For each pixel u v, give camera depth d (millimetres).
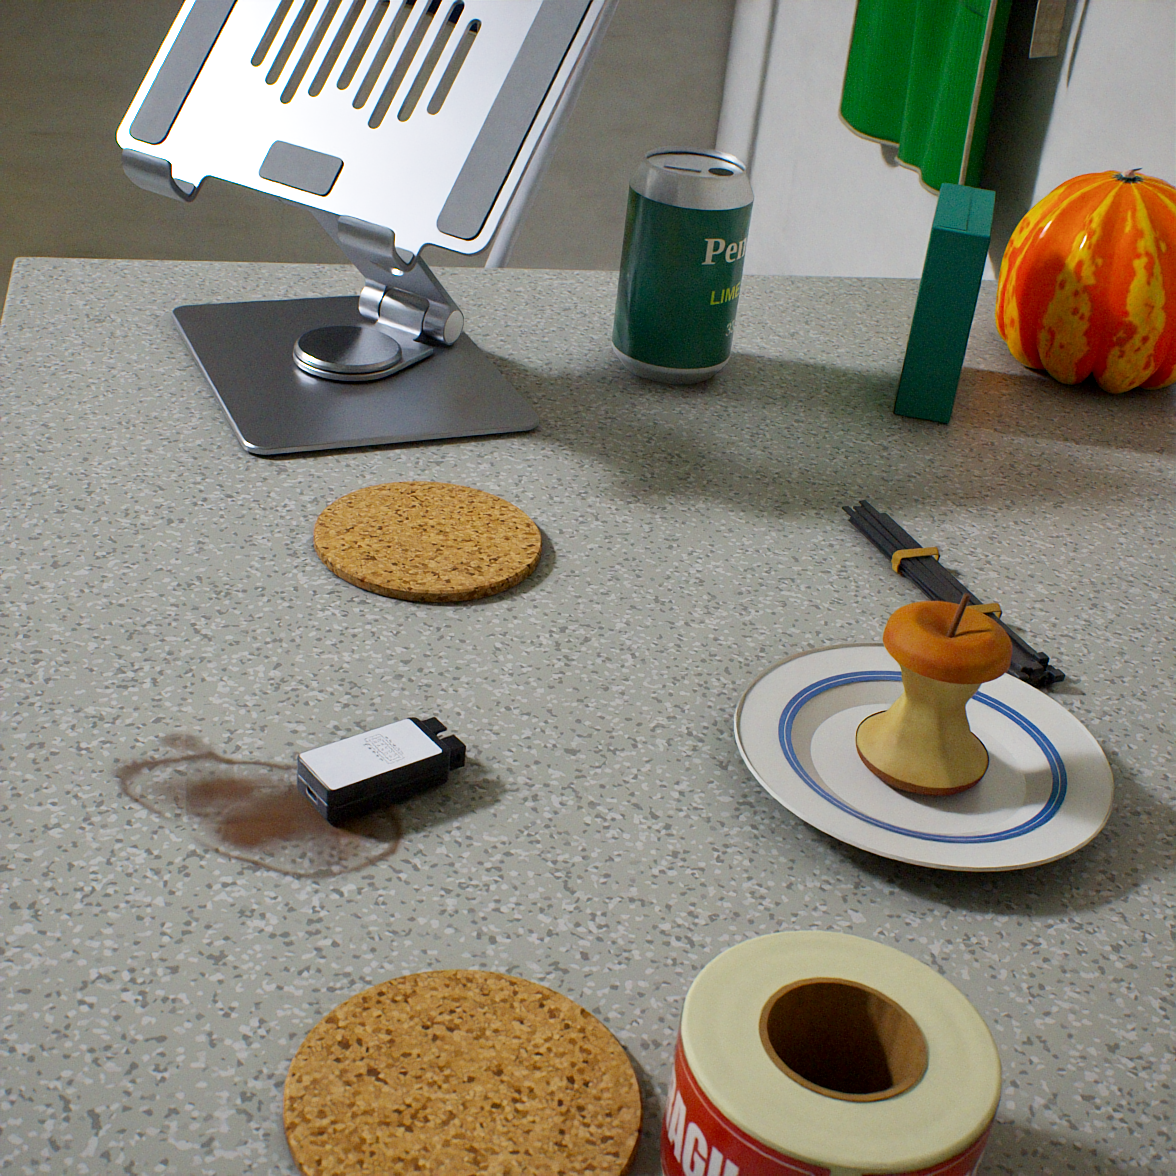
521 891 558
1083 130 1237
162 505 757
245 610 689
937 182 1411
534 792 604
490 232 766
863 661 679
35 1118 459
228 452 807
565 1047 492
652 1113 482
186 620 678
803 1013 467
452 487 786
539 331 976
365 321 948
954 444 898
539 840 582
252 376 870
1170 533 833
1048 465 887
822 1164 411
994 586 769
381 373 880
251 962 518
